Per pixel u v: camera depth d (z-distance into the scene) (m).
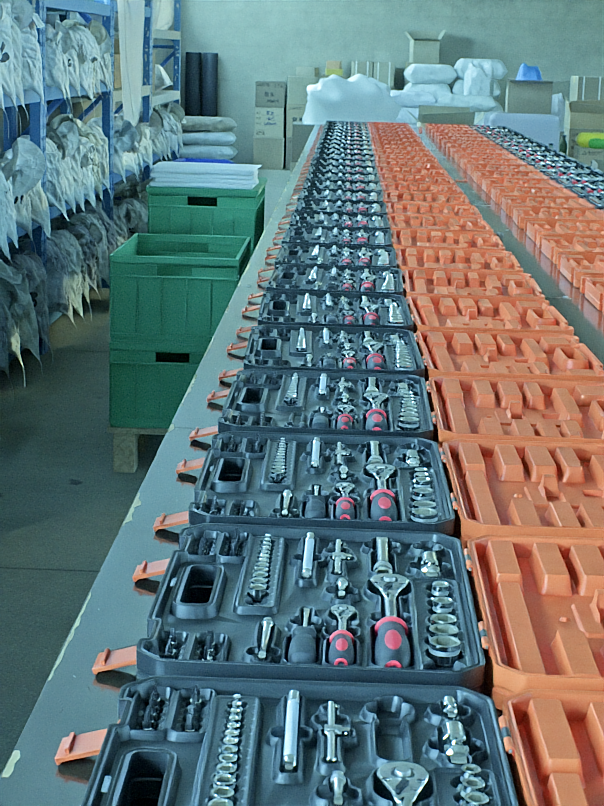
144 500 2.136
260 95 17.836
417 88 16.979
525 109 14.071
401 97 16.447
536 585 1.776
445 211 5.863
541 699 1.403
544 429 2.440
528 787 1.234
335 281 3.997
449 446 2.319
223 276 4.923
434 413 2.490
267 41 18.122
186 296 4.937
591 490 2.163
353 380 2.800
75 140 7.265
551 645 1.592
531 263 4.707
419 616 1.622
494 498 2.122
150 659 1.473
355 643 1.545
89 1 7.847
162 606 1.625
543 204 6.132
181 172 5.823
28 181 6.075
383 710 1.413
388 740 1.358
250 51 18.153
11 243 8.519
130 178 14.620
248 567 1.753
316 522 1.920
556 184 7.135
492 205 6.493
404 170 7.729
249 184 5.838
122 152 8.952
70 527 4.476
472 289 3.875
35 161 6.050
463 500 2.108
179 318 4.957
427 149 9.432
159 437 5.535
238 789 1.231
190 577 1.732
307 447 2.314
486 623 1.586
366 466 2.178
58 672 1.544
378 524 1.919
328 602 1.670
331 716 1.356
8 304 6.046
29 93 6.454
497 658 1.497
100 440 5.469
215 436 2.320
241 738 1.318
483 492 2.080
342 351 3.039
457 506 1.985
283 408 2.547
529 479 2.219
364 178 7.198
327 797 1.234
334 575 1.733
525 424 2.468
